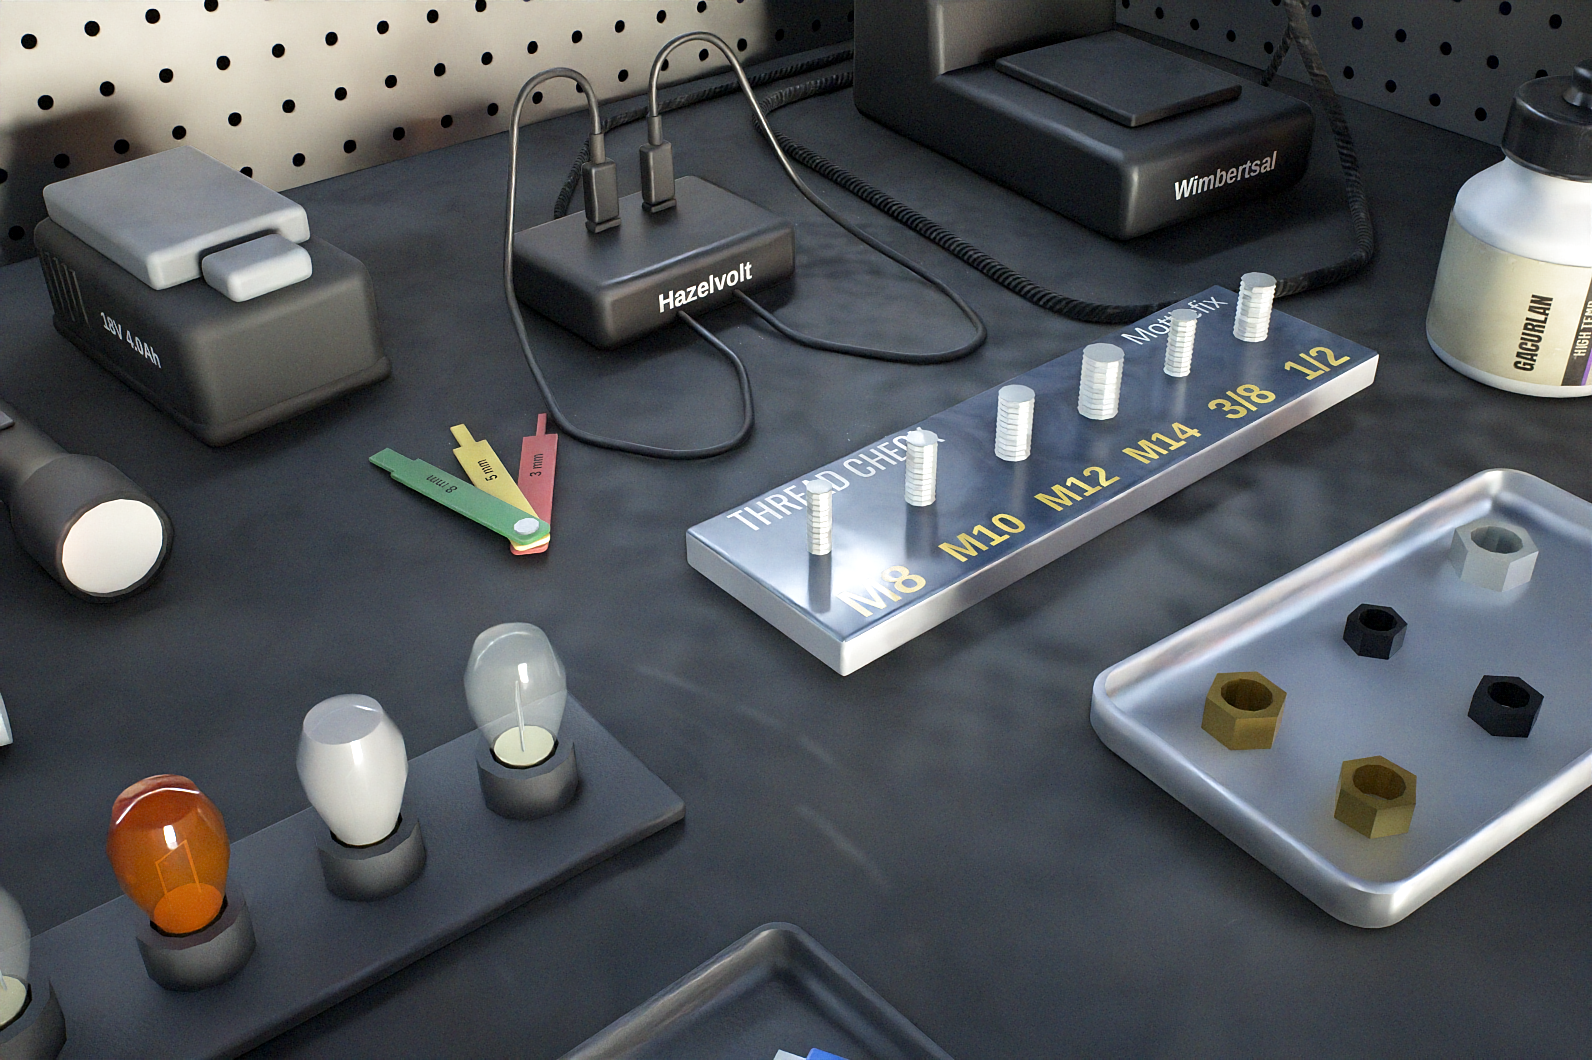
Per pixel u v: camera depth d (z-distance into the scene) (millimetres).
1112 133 713
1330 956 392
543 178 781
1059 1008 380
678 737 457
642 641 492
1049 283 685
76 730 462
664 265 640
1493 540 514
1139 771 444
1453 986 384
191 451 583
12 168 692
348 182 779
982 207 749
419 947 390
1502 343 596
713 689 474
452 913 397
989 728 459
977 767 446
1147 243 716
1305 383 587
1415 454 574
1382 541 512
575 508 551
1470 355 607
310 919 396
